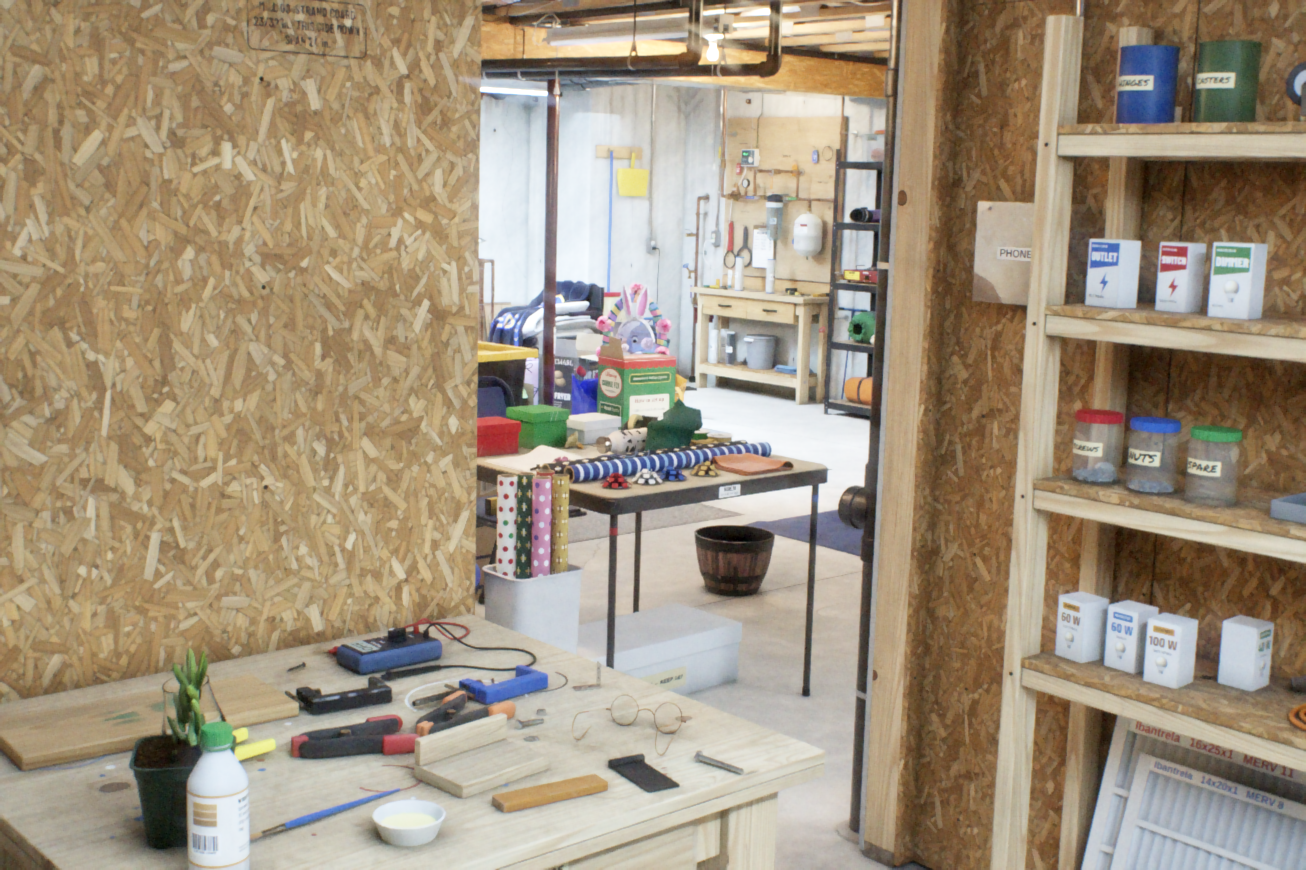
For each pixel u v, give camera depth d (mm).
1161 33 2944
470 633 2506
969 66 3276
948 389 3388
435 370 2534
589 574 6148
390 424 2491
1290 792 2824
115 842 1691
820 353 11196
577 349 10079
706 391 11709
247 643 2377
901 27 3339
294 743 1947
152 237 2191
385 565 2522
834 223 10488
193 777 1582
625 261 11958
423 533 2562
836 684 4870
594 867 1828
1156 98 2710
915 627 3463
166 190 2195
